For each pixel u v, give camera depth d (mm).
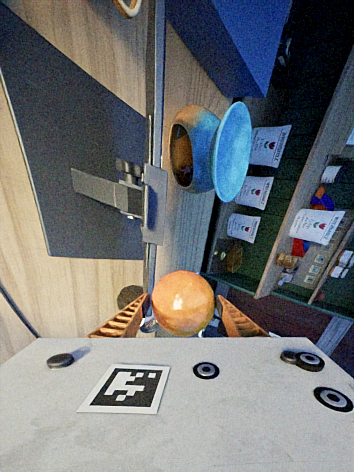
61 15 273
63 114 287
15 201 289
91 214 345
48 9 266
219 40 345
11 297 325
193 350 72
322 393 56
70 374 59
